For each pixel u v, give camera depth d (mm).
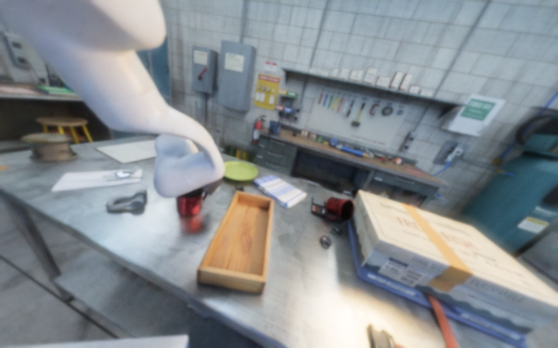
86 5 127
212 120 2932
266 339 291
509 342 371
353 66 2042
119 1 131
